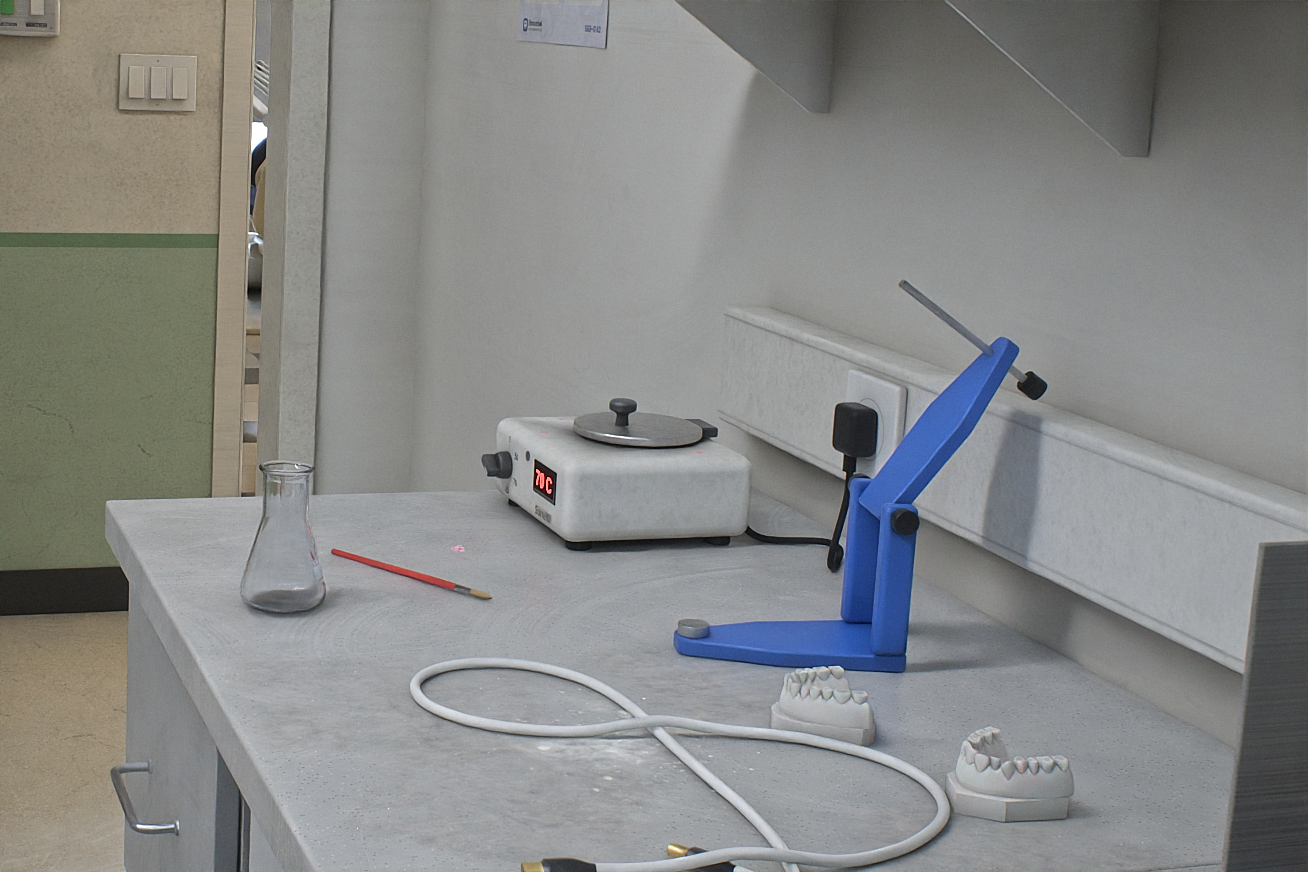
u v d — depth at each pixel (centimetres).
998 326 155.5
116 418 440.3
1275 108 125.6
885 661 141.0
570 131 242.8
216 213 439.0
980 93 157.7
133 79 428.7
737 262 199.3
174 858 158.8
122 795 162.1
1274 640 72.4
